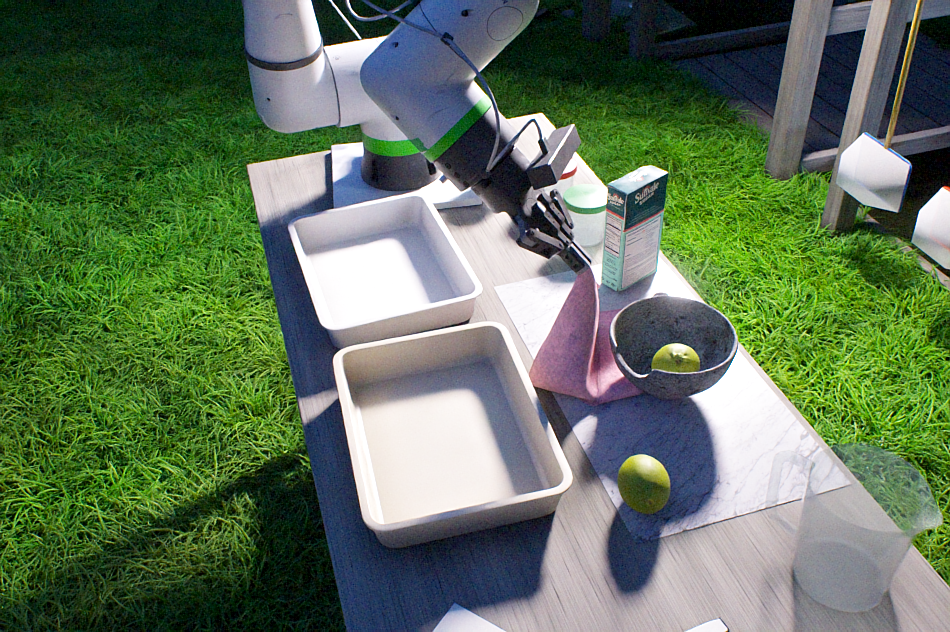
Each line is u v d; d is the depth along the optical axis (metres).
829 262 2.682
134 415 2.295
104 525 1.988
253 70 1.449
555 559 0.998
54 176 3.308
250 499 2.065
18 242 3.018
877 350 2.354
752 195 3.017
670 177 3.100
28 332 2.574
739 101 3.591
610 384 1.190
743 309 2.521
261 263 2.805
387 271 1.447
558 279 1.413
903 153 3.171
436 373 1.247
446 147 1.049
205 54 4.204
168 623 1.805
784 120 2.936
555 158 1.024
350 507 1.071
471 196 1.600
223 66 4.047
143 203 3.164
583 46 4.065
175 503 2.039
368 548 1.022
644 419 1.162
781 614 0.931
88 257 2.894
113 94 3.929
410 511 1.057
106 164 3.403
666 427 1.148
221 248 2.893
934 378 2.273
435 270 1.443
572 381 1.171
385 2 4.654
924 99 3.525
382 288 1.411
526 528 1.034
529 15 1.001
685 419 1.158
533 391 1.134
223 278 2.748
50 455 2.220
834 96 3.584
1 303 2.686
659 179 1.303
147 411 2.302
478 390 1.215
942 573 1.794
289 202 1.643
